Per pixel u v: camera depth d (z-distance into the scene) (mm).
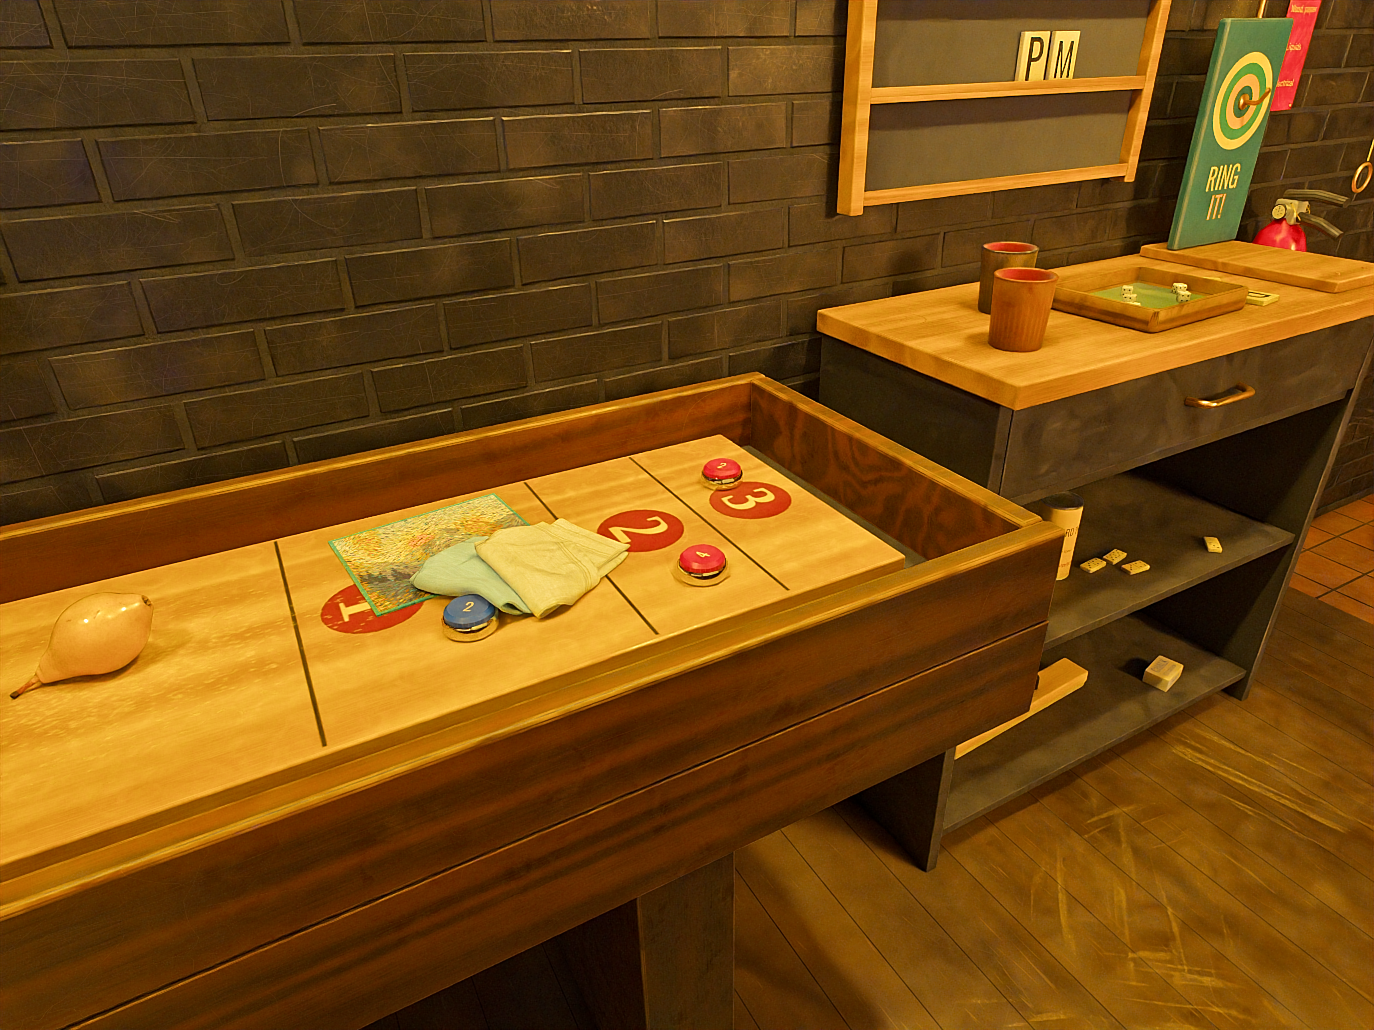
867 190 1317
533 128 1068
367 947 660
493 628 822
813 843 1585
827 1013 1304
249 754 687
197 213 937
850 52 1210
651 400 1252
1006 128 1398
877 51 1228
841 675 806
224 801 662
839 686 811
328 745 695
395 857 637
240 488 1025
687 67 1130
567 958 1372
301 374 1057
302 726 715
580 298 1189
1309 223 1724
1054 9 1347
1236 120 1547
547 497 1077
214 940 591
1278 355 1382
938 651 866
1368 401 2473
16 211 865
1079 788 1689
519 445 1178
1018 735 1708
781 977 1357
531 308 1161
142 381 977
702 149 1187
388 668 781
